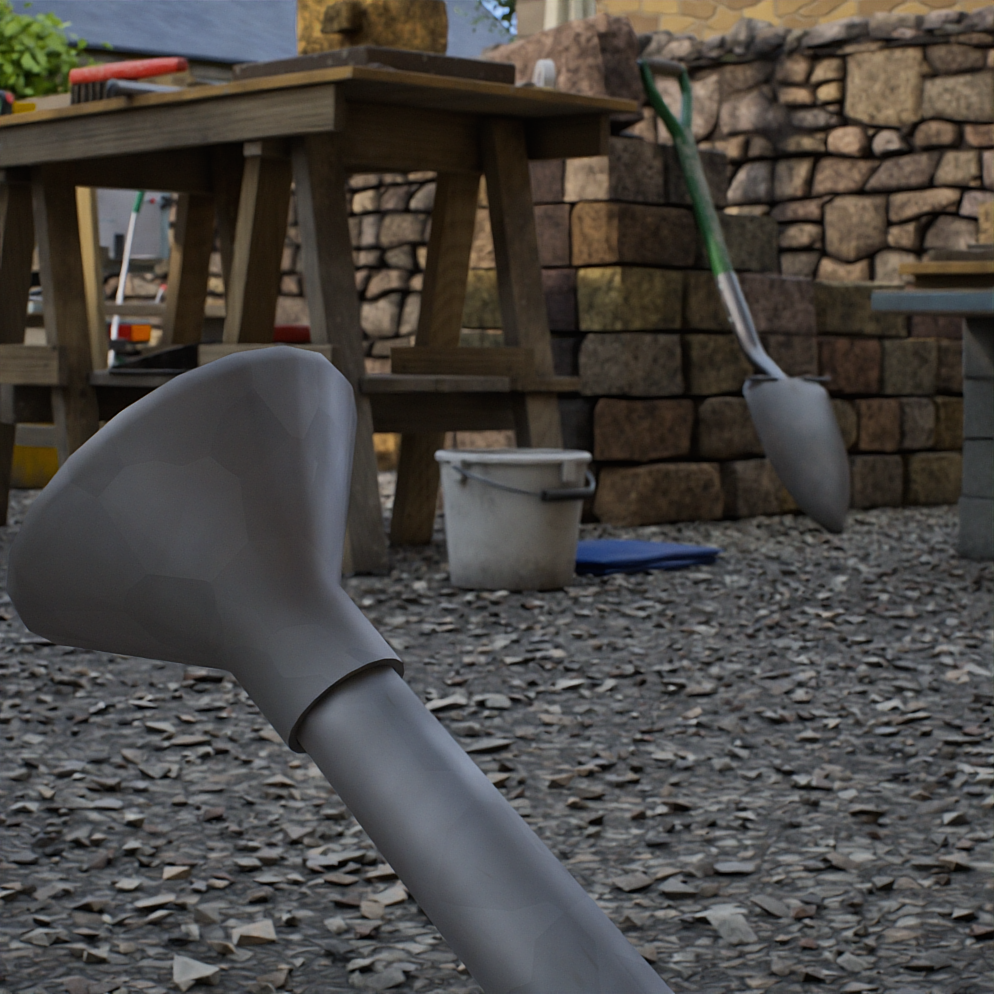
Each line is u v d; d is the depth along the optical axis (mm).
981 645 2556
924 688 2219
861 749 1886
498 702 2077
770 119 9257
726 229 4433
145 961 1198
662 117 4315
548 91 3409
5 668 2283
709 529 4167
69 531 458
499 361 3576
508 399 3707
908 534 4162
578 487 3095
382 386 3342
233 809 1599
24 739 1854
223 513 461
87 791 1625
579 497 3068
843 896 1356
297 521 470
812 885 1386
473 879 437
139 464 454
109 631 476
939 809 1612
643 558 3354
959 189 8628
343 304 3325
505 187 3595
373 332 11059
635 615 2816
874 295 3481
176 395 455
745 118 9340
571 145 3614
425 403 3578
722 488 4436
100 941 1232
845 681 2258
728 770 1779
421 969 1195
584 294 4267
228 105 3353
